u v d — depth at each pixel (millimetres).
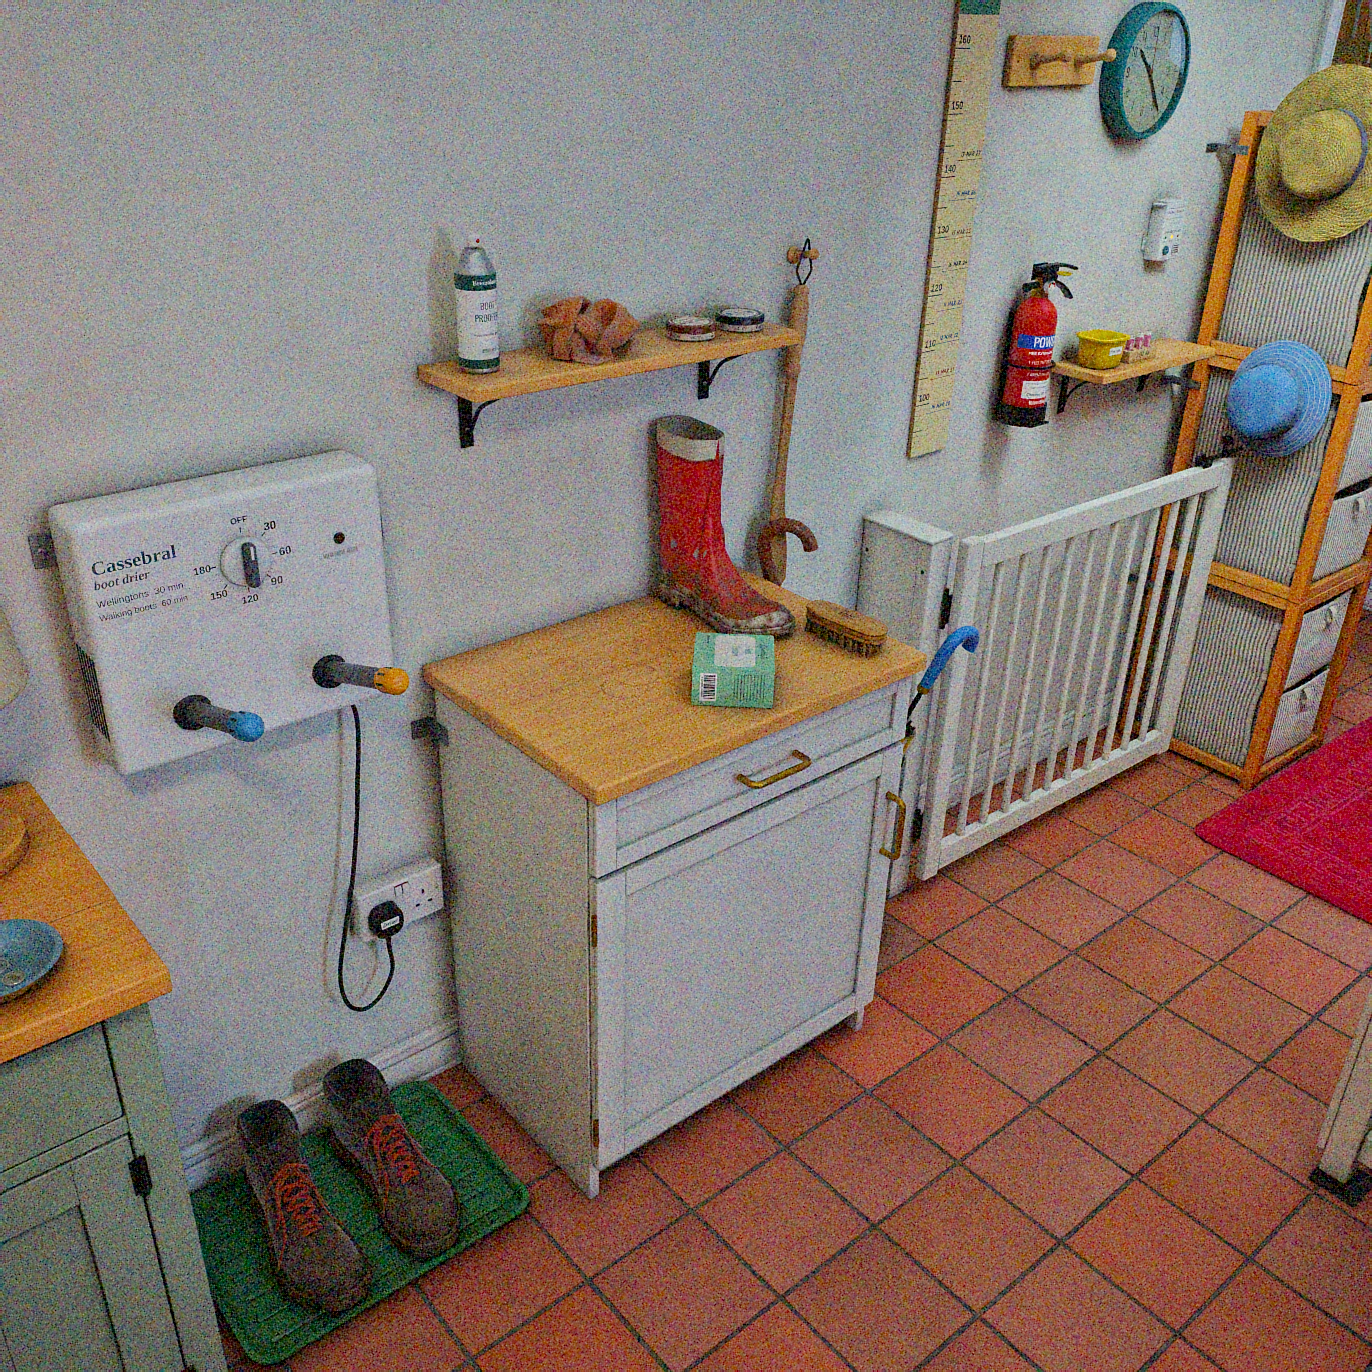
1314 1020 2460
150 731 1596
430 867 2061
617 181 1846
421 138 1635
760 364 2159
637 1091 1997
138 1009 1322
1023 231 2472
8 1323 1372
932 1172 2113
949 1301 1904
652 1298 1895
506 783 1855
